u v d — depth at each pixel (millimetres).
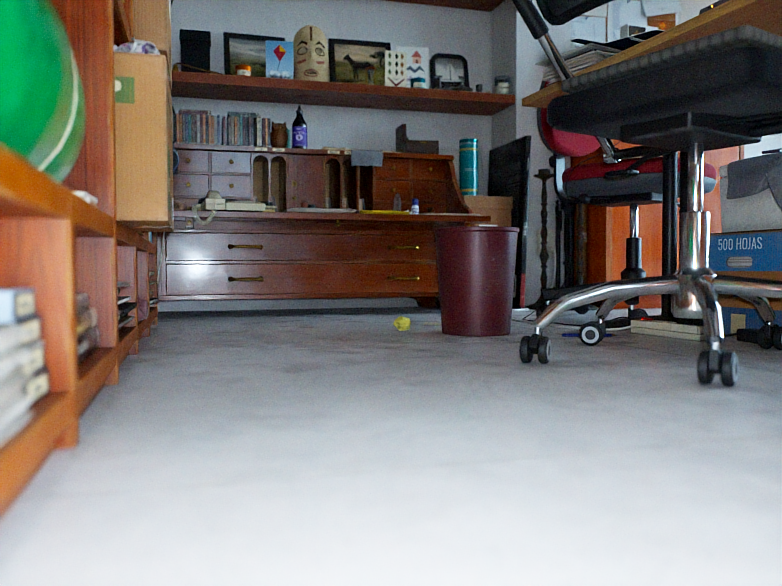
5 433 492
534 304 3067
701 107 1152
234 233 2549
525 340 1296
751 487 560
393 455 664
